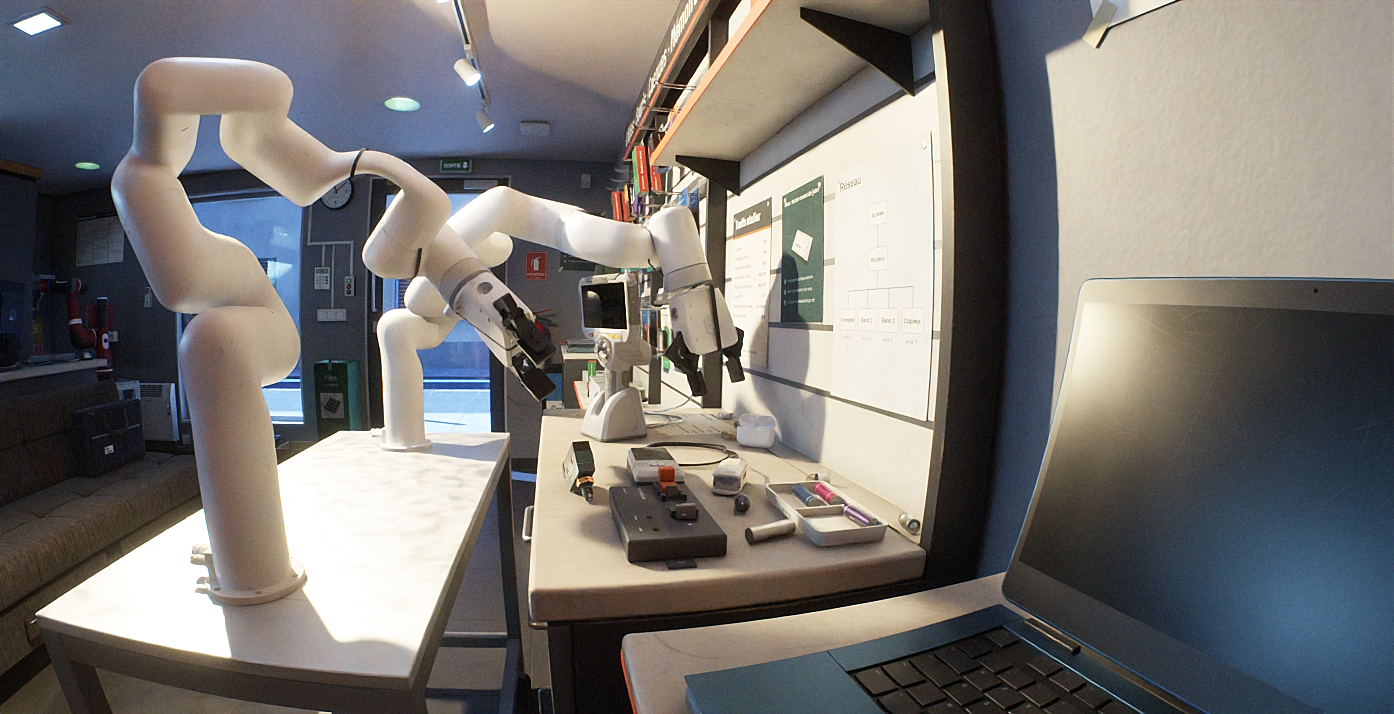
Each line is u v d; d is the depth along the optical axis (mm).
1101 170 336
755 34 554
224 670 368
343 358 3536
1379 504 110
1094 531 262
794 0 474
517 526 2800
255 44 1593
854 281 670
